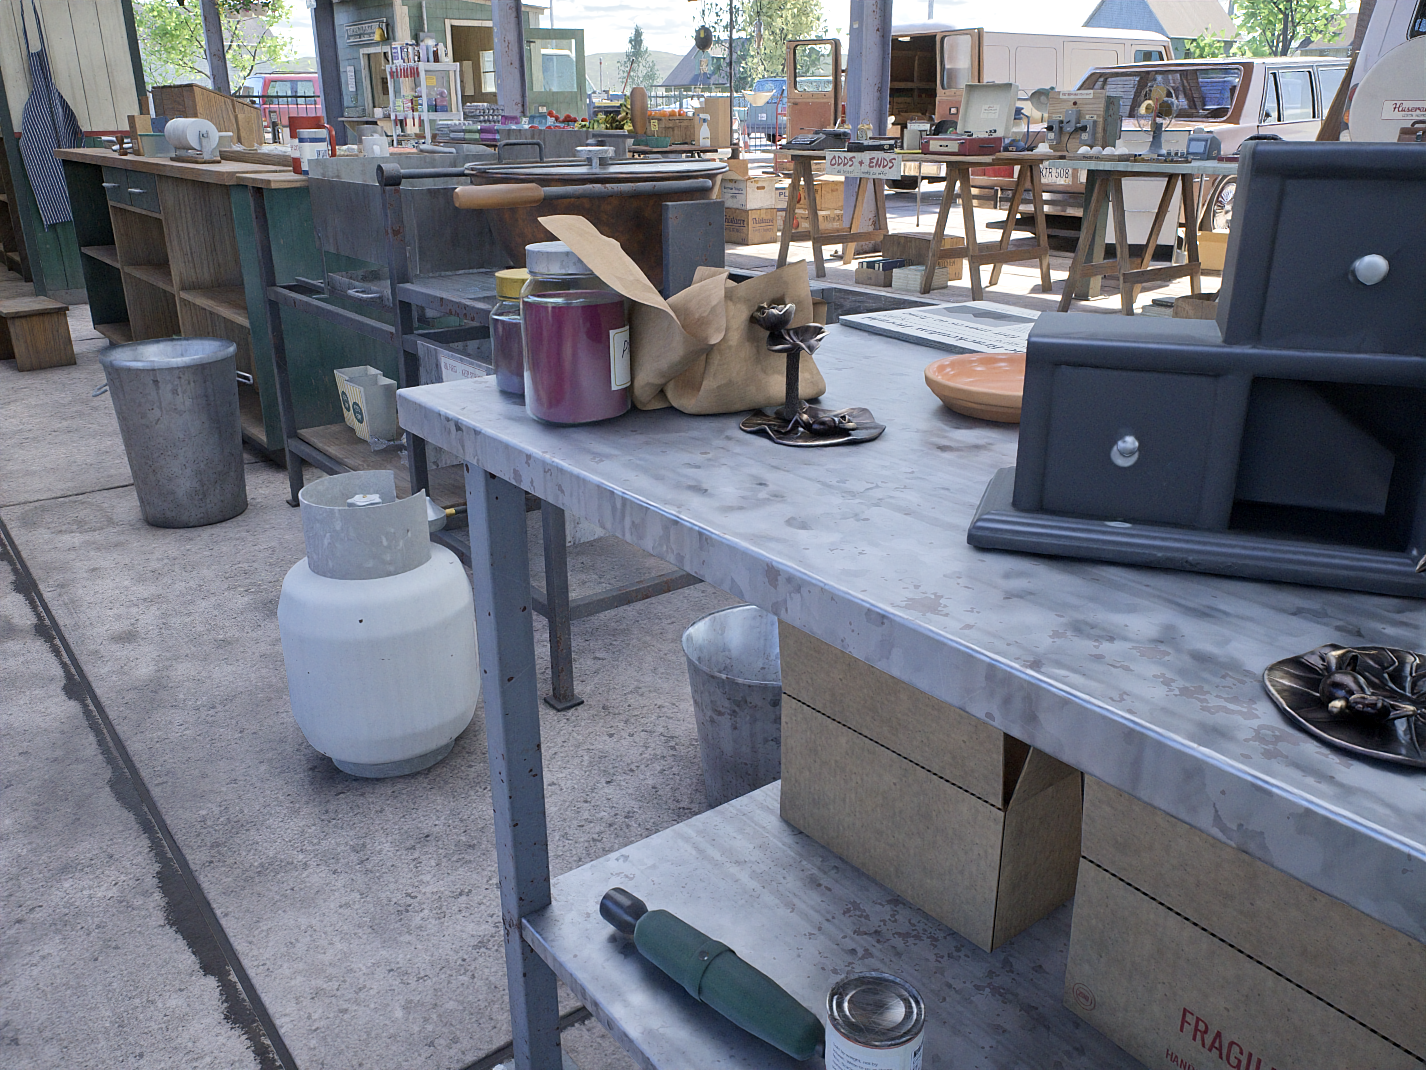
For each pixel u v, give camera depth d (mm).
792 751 1280
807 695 1232
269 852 1674
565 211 1995
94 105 6244
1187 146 5593
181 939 1499
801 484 747
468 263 2374
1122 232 5542
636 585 2112
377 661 1735
